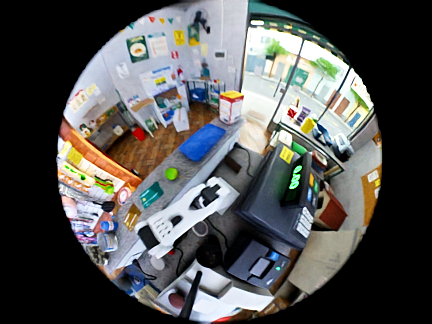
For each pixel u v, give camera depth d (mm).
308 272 328
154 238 86
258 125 2160
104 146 1496
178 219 350
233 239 313
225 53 1151
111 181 743
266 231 248
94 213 505
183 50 1324
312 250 550
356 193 481
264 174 298
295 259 682
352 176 678
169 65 1394
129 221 177
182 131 1986
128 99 1201
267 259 186
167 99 1907
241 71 1406
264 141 1862
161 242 84
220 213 362
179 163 291
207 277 171
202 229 334
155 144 1782
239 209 293
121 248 122
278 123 1654
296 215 203
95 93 731
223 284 155
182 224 120
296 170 242
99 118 1055
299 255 697
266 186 252
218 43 1049
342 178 922
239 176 469
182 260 251
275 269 151
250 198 270
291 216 200
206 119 2232
